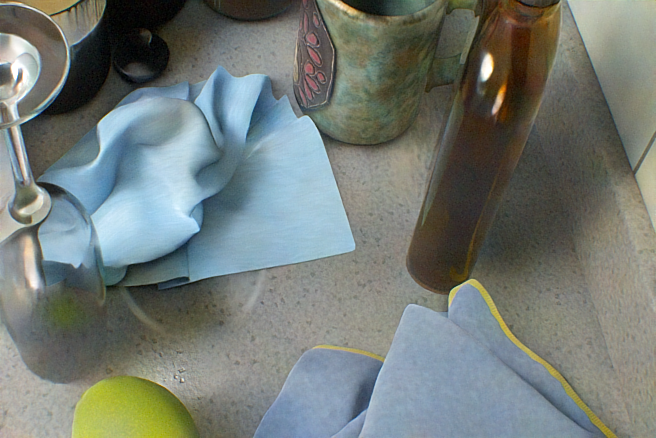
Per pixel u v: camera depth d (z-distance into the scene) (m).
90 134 0.612
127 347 0.547
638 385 0.541
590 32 0.599
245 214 0.593
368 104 0.592
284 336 0.561
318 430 0.524
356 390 0.535
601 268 0.577
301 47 0.598
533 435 0.518
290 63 0.662
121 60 0.634
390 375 0.526
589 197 0.584
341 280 0.584
